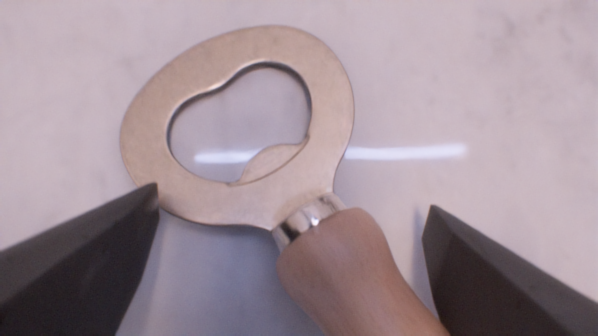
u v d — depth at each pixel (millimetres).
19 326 59
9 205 110
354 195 117
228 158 116
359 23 125
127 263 87
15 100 114
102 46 118
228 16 122
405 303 89
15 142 113
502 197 119
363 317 87
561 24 129
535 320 67
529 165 121
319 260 89
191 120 117
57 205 111
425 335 86
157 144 109
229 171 115
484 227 118
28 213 110
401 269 114
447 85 123
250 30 119
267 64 121
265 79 120
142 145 109
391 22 125
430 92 123
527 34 128
